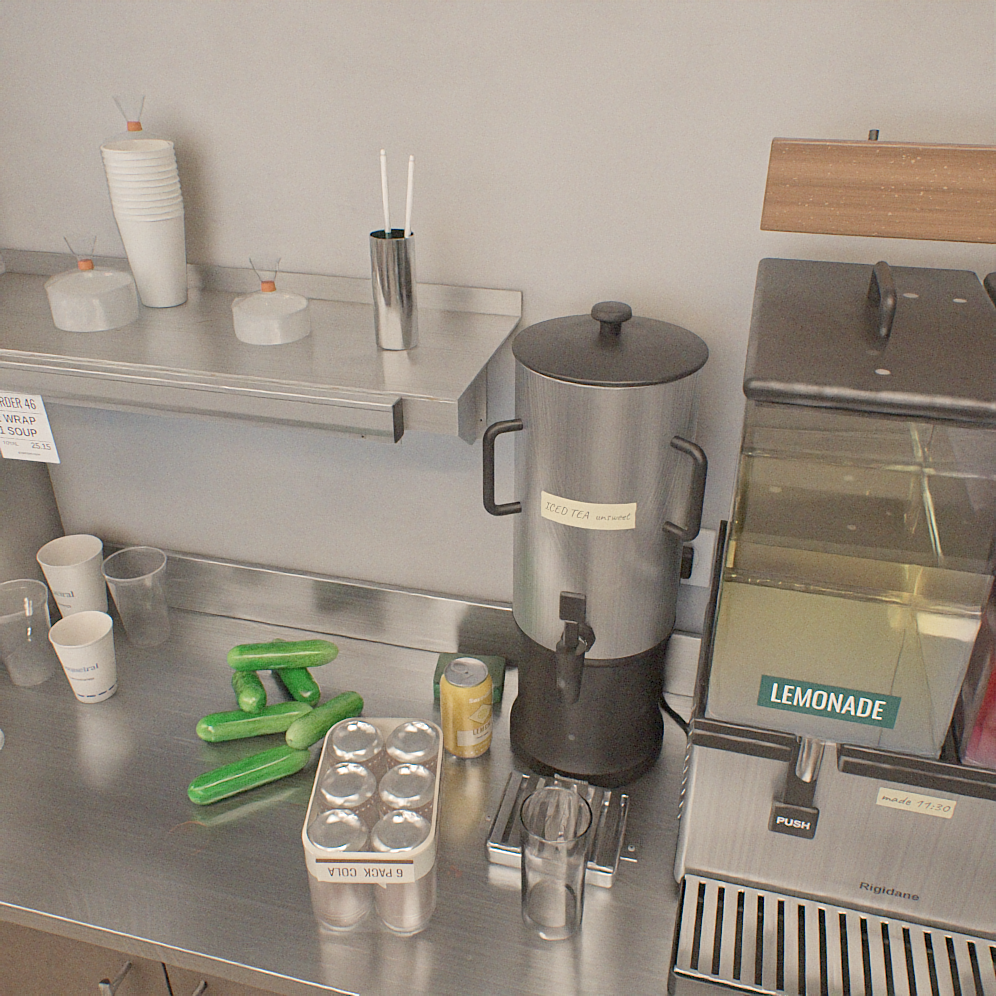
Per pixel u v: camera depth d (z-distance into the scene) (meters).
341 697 1.273
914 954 0.943
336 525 1.379
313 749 1.249
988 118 0.932
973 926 0.961
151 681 1.367
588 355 0.951
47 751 1.247
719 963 0.938
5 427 1.097
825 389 0.680
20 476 1.419
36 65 1.165
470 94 1.047
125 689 1.352
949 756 0.803
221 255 1.221
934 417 0.670
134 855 1.102
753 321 0.807
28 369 1.027
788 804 0.925
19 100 1.193
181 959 1.006
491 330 1.105
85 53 1.142
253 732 1.252
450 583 1.374
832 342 0.755
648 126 1.015
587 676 1.108
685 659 1.309
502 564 1.334
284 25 1.065
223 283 1.233
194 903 1.046
